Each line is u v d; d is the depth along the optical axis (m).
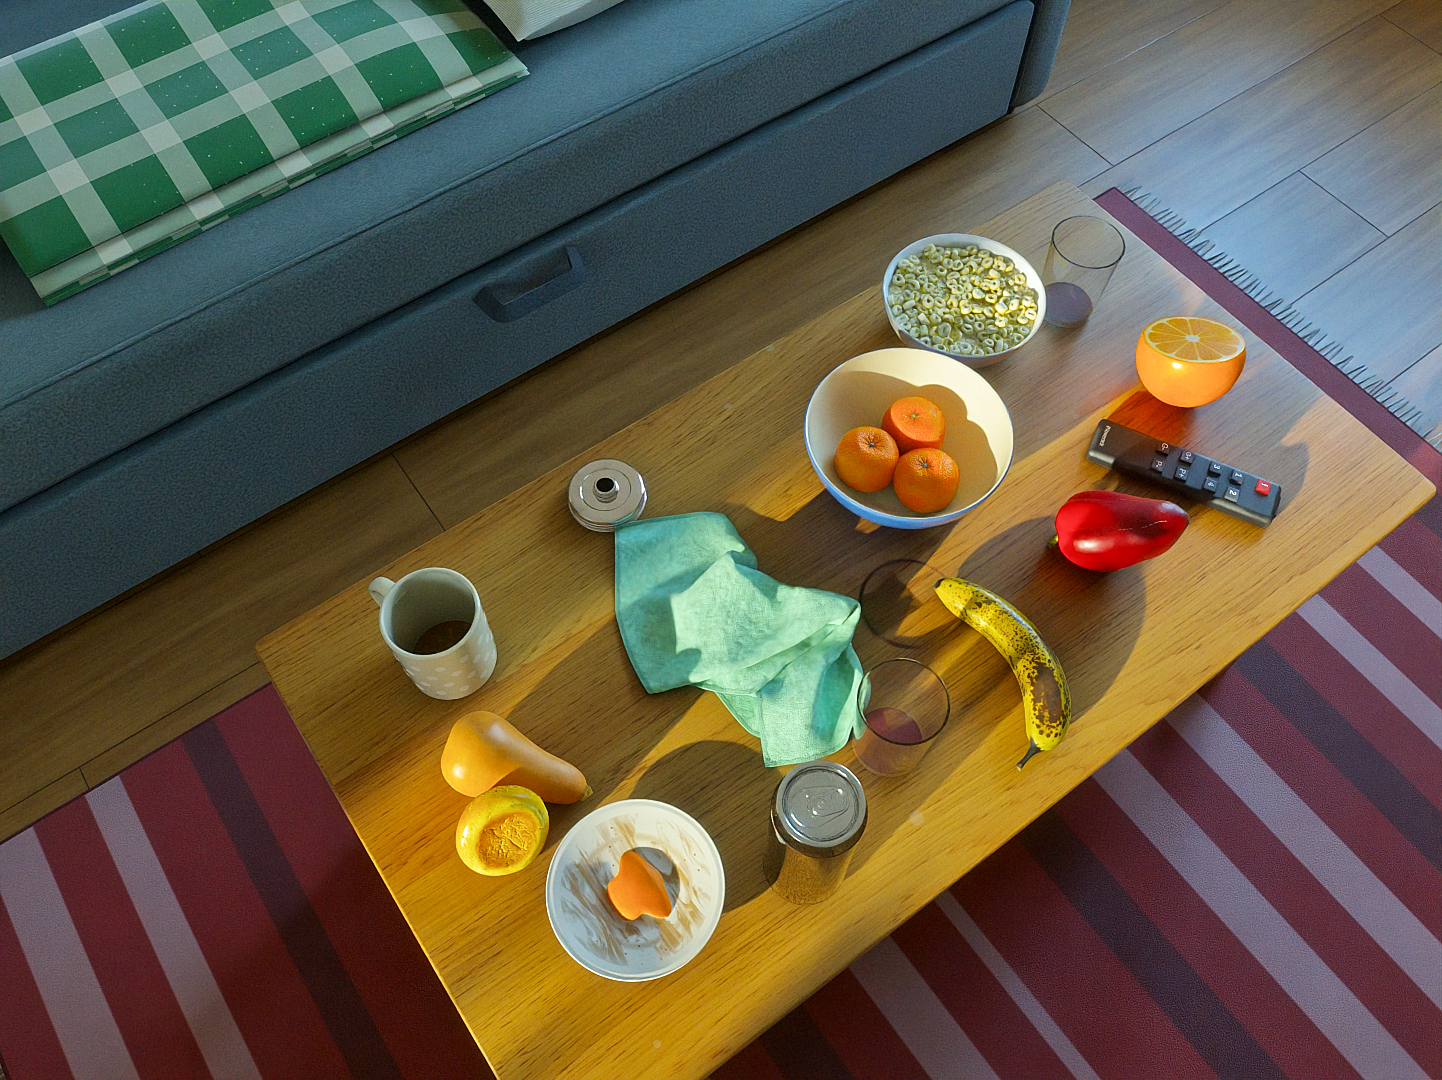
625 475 1.065
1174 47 2.097
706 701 0.972
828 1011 1.267
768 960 0.867
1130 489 1.076
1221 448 1.100
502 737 0.894
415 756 0.948
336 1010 1.267
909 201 1.897
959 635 1.002
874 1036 1.254
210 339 1.263
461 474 1.629
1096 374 1.144
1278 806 1.380
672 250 1.649
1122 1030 1.255
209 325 1.249
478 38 1.388
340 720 0.964
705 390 1.135
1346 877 1.337
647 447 1.101
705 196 1.604
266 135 1.285
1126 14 2.145
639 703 0.971
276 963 1.292
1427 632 1.495
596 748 0.951
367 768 0.943
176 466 1.371
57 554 1.356
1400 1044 1.244
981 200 1.898
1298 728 1.430
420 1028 1.258
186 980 1.283
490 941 0.874
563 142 1.374
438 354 1.510
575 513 1.053
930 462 1.027
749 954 0.869
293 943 1.303
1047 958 1.294
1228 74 2.059
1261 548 1.044
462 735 0.887
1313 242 1.852
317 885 1.336
